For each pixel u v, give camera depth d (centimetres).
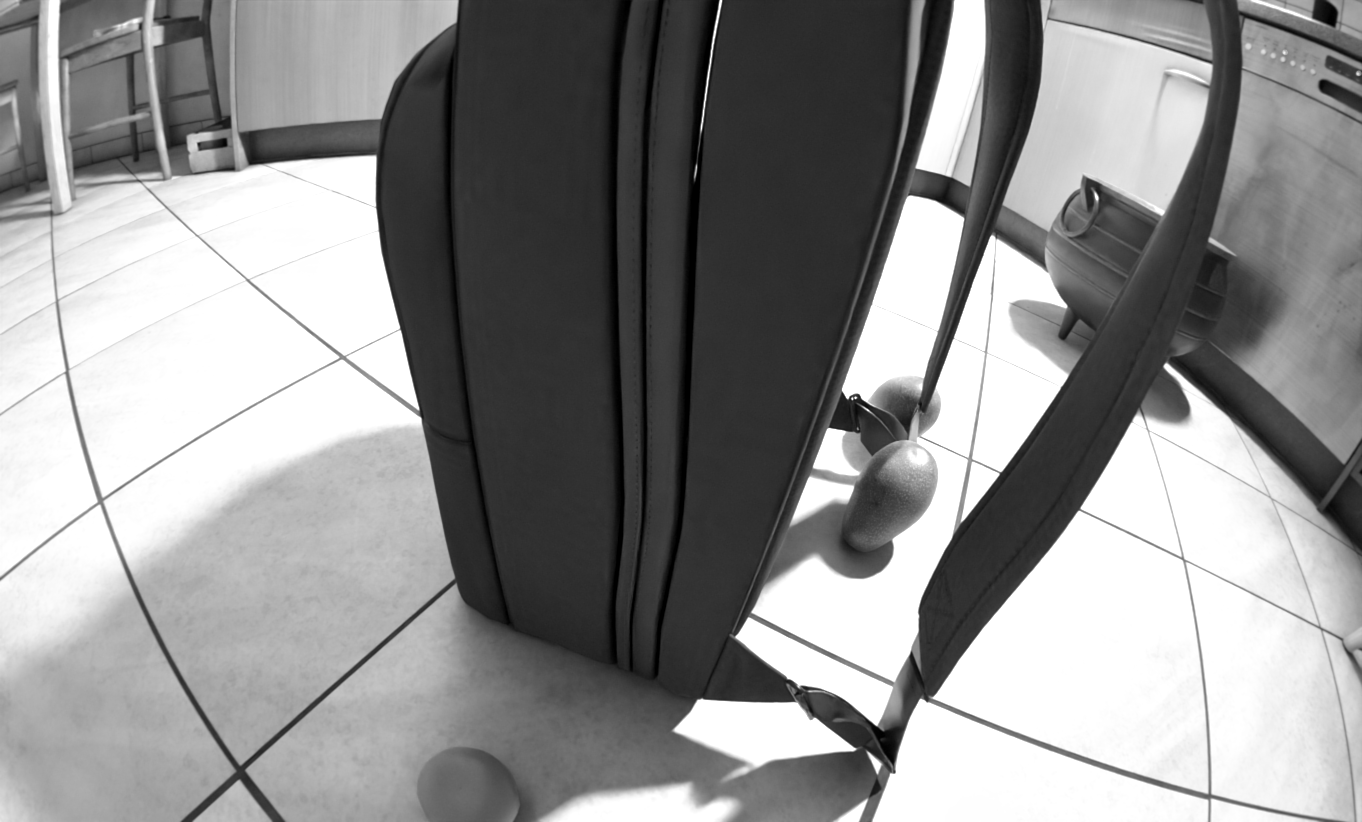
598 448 21.3
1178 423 75.9
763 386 17.5
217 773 18.8
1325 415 61.0
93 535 26.4
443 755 22.5
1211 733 29.3
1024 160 133.8
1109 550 48.0
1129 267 72.5
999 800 26.8
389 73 104.4
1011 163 30.7
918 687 24.0
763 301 16.1
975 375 73.8
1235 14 8.5
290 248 71.6
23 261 54.4
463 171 16.9
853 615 38.8
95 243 64.4
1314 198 58.9
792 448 18.5
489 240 17.8
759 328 16.5
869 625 38.2
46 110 57.3
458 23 14.4
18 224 67.5
